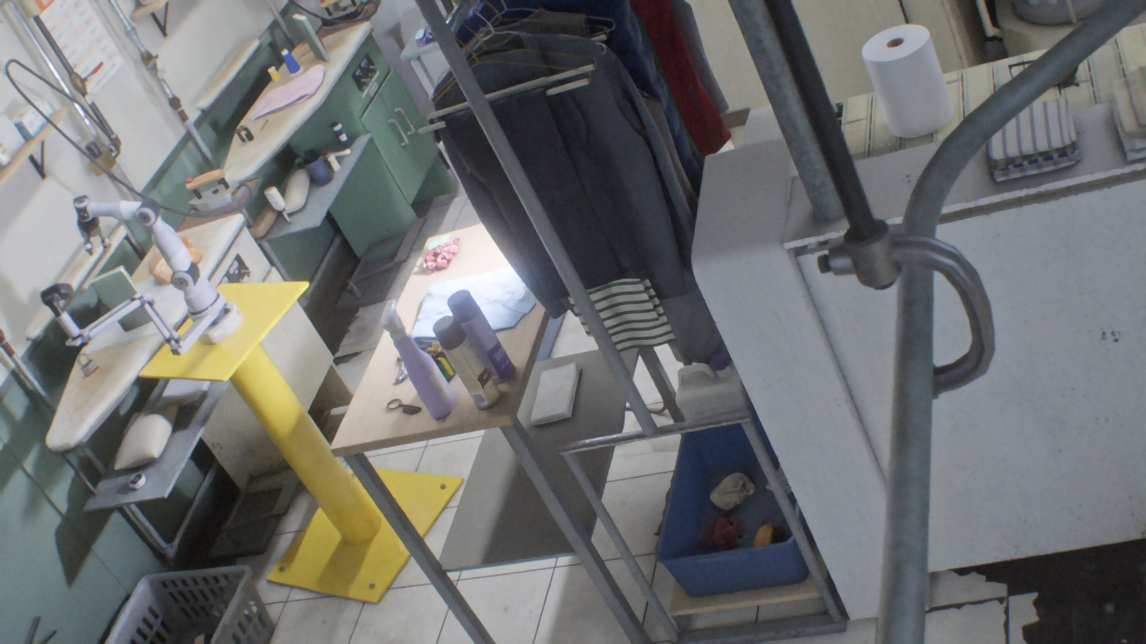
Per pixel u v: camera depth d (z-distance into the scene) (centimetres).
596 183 285.2
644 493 418.8
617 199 299.6
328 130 567.4
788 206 284.8
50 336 450.4
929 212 130.8
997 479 308.2
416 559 359.8
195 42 552.3
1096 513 308.6
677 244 308.7
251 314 414.0
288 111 532.9
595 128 290.3
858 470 309.7
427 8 256.8
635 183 295.6
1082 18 454.2
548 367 415.1
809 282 284.6
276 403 424.4
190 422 440.3
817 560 351.5
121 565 459.6
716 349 402.2
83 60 488.0
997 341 283.8
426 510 455.3
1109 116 261.0
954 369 115.8
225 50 570.2
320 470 439.3
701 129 347.0
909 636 93.4
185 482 498.6
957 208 261.0
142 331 433.5
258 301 418.8
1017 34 468.0
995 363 287.6
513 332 343.3
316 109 530.4
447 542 371.2
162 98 527.1
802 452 309.7
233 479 501.6
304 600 447.4
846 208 107.5
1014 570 337.0
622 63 298.1
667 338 317.3
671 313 396.8
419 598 424.5
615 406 386.6
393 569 438.6
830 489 315.3
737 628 356.6
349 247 629.5
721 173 300.7
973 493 312.5
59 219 464.2
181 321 434.7
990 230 267.2
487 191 306.5
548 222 284.5
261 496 500.2
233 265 468.2
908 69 305.6
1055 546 317.9
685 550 366.7
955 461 307.4
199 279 405.1
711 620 367.4
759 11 248.7
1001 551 322.5
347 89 556.8
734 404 385.9
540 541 355.8
